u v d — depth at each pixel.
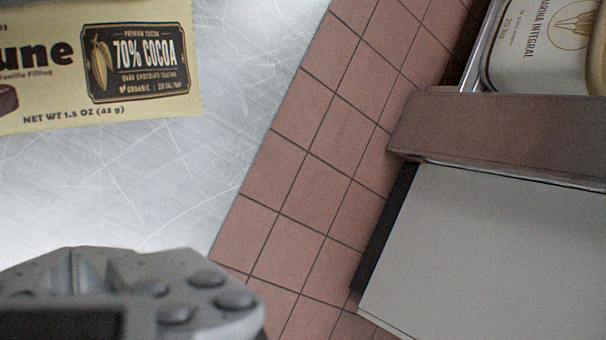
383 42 1.498
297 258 1.427
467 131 1.333
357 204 1.530
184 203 0.256
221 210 0.269
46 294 0.075
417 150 1.454
